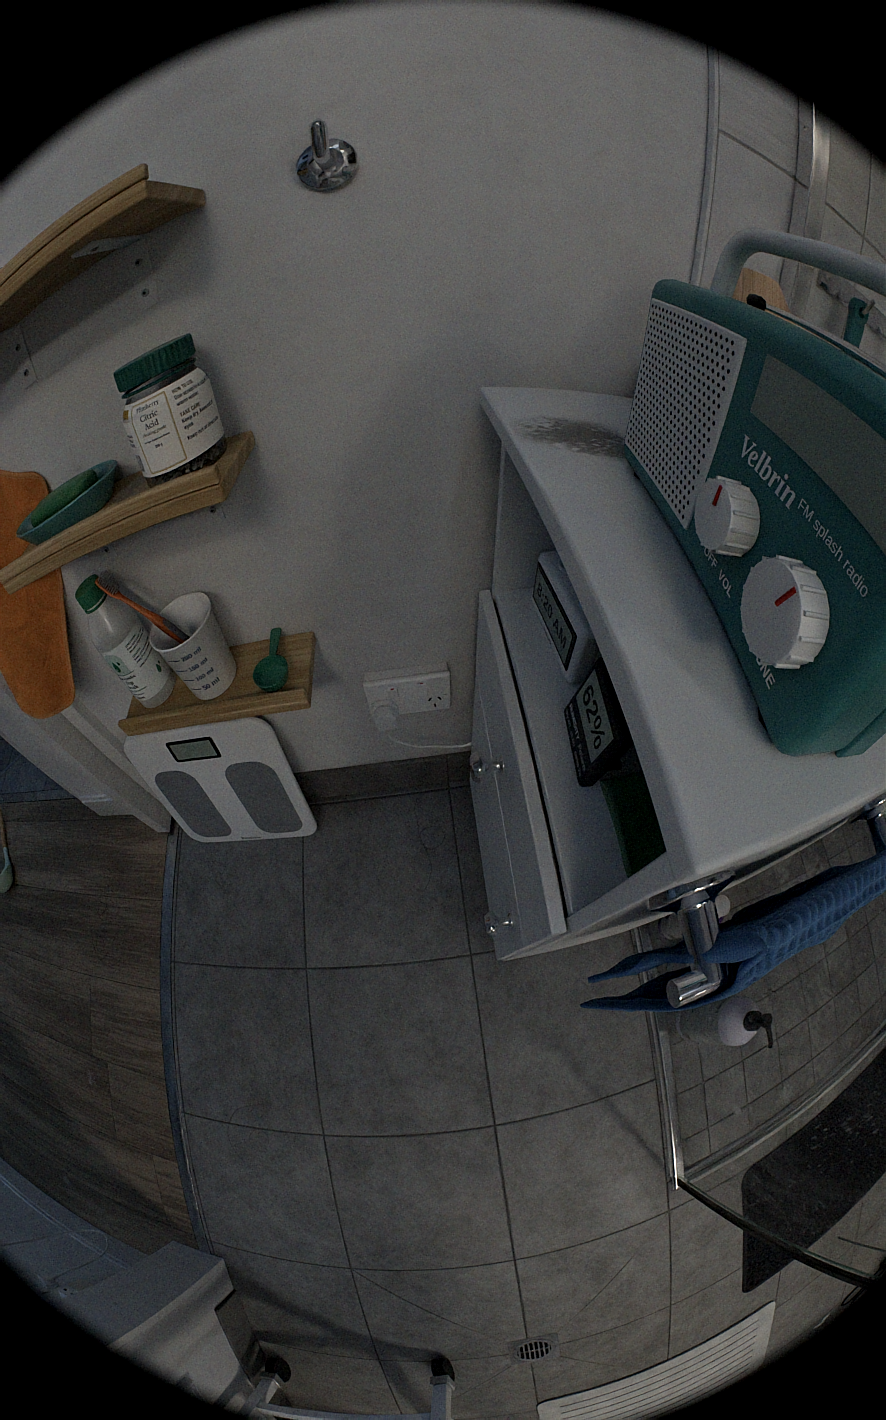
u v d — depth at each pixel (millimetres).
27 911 626
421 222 162
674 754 106
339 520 364
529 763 323
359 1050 580
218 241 138
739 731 110
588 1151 471
